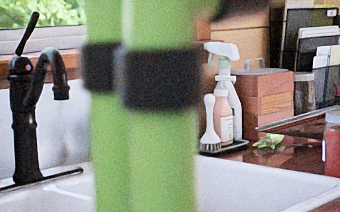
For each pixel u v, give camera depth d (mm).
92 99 215
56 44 1542
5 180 1278
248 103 1689
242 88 1696
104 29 209
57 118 1450
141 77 169
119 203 217
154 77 168
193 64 171
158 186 174
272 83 1710
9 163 1367
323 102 1911
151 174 174
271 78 1705
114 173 216
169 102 169
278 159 1475
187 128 175
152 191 175
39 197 1239
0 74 1282
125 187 217
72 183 1314
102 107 213
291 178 1310
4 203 1199
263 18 1981
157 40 169
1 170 1354
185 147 175
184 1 170
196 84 172
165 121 172
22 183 1259
